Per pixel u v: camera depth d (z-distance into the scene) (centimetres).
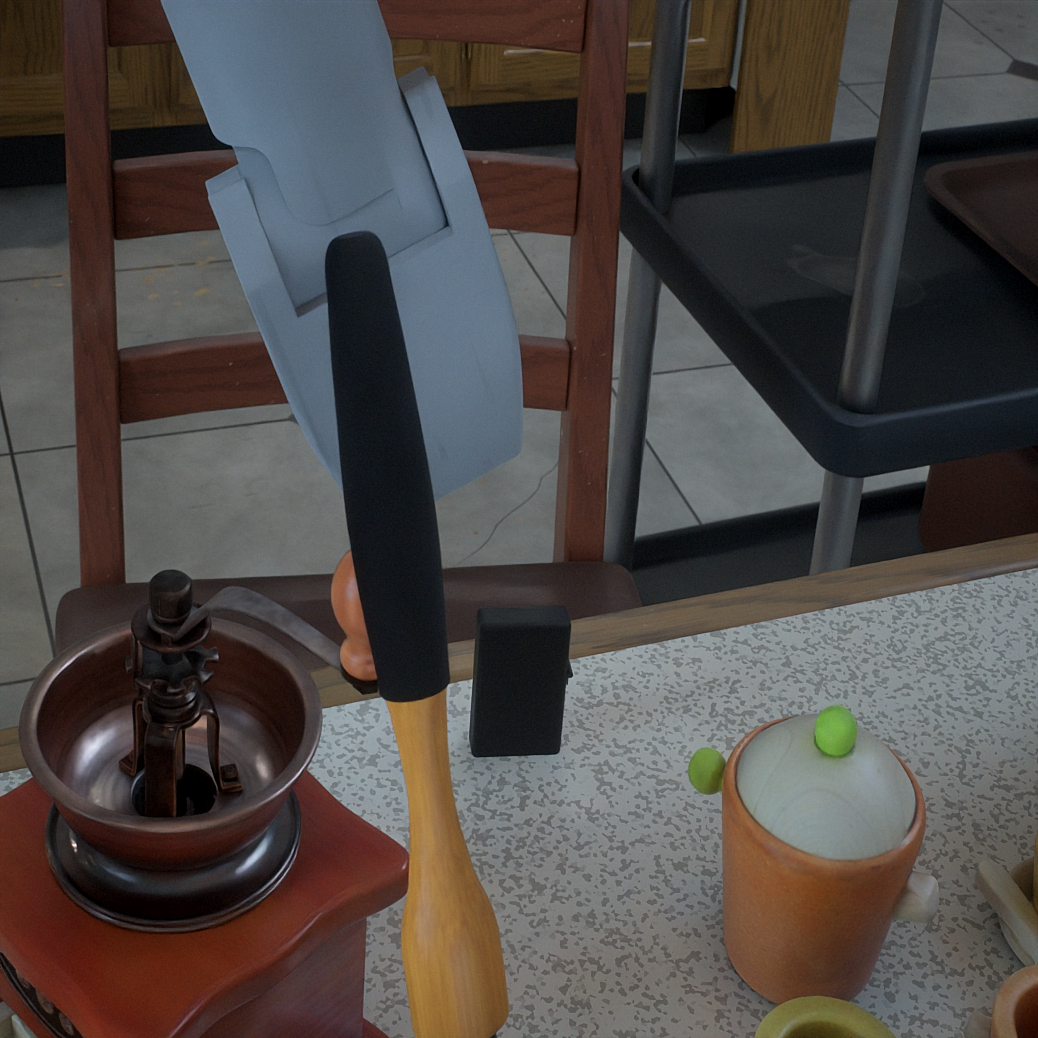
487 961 53.2
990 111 350.7
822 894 67.0
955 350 164.6
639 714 83.3
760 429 258.5
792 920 68.1
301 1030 62.9
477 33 133.9
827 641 88.5
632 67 310.6
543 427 254.0
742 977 71.4
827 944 68.4
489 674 78.4
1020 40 379.9
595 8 132.3
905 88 139.2
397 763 79.5
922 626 90.1
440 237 64.5
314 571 225.1
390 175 63.3
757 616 89.6
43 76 278.3
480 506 238.5
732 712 84.0
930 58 138.7
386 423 49.9
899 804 68.1
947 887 76.8
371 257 49.4
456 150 63.5
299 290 64.1
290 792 63.6
